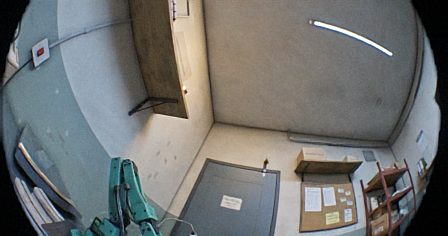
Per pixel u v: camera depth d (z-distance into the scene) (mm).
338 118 1583
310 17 1069
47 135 219
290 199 1151
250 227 969
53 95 250
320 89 1486
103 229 106
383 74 910
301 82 1537
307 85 1527
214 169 1573
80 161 389
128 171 211
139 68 745
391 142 1132
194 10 1202
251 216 1065
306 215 942
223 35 1519
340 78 1295
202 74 1668
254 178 1430
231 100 2012
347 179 1120
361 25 794
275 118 1951
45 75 191
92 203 400
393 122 1073
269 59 1522
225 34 1505
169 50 624
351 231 553
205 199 1255
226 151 1809
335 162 1148
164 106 860
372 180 810
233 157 1719
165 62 670
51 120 245
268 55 1499
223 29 1475
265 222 989
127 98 692
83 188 372
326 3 883
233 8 1293
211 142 1962
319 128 1789
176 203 1214
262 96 1826
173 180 1260
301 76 1496
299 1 1009
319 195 1082
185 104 803
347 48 1059
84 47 360
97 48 434
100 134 524
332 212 858
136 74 731
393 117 1044
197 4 1225
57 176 187
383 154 1128
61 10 152
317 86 1482
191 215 1101
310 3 971
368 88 1148
